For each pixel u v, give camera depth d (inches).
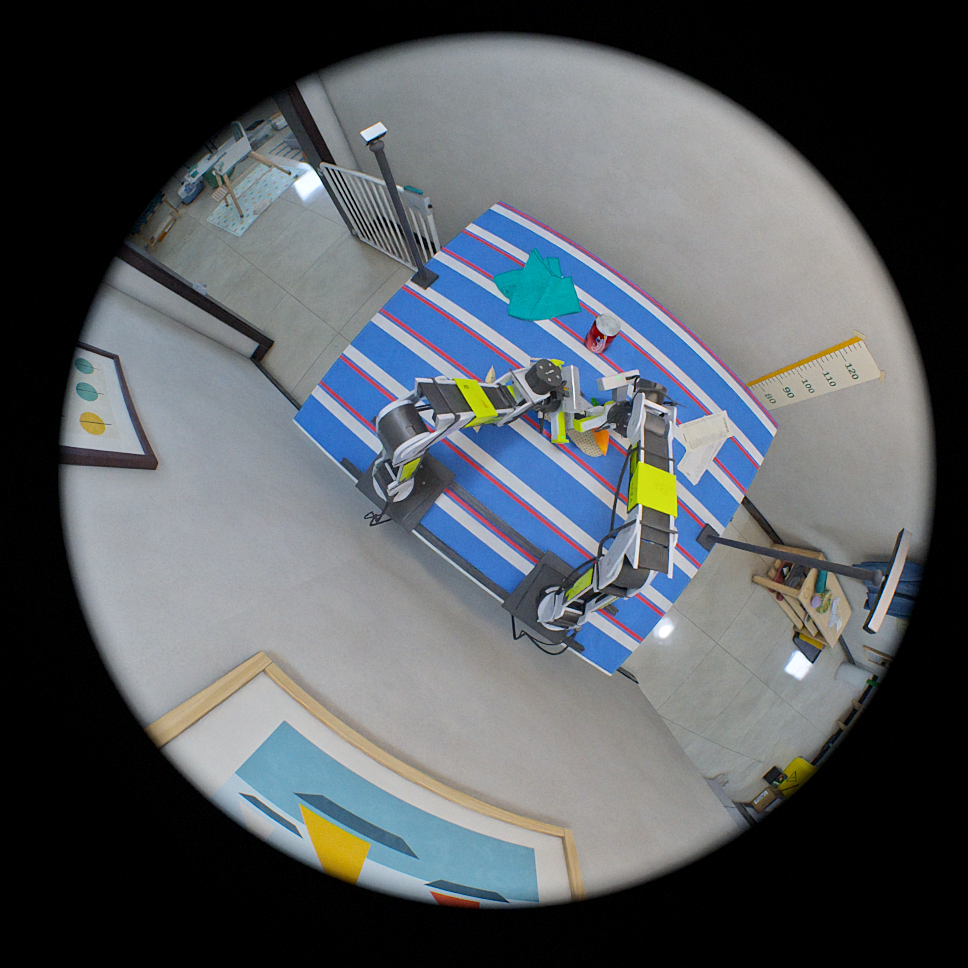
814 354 24.34
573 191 31.05
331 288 69.52
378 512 50.92
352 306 69.25
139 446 14.85
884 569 26.90
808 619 55.10
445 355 33.83
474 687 26.11
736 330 32.50
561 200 33.75
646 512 17.42
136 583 9.02
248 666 11.42
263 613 16.28
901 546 8.61
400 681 20.53
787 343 26.97
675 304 37.38
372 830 7.55
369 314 69.13
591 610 23.91
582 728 29.75
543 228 34.36
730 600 66.30
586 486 33.28
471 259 34.24
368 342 33.95
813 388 27.85
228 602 14.46
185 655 9.07
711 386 33.57
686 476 33.22
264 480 30.14
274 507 27.78
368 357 33.89
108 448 11.30
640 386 23.56
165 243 72.29
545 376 23.98
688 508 33.12
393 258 69.65
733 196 17.76
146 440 15.69
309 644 17.30
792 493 46.99
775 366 31.32
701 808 19.71
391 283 69.38
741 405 33.48
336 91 24.09
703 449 33.27
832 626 47.76
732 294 28.50
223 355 49.76
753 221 18.48
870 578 10.53
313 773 8.86
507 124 24.94
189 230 72.04
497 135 27.50
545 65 13.98
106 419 12.08
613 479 33.28
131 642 6.51
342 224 70.31
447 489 33.35
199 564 14.52
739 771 63.42
